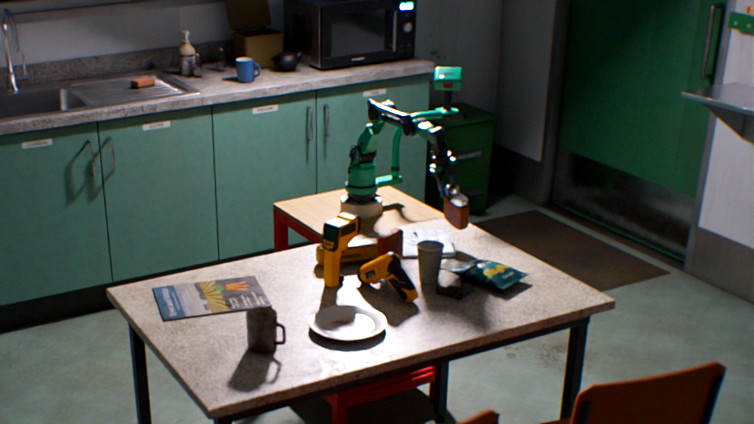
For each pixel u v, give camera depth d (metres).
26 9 4.407
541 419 3.603
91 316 4.441
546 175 5.445
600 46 4.966
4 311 4.315
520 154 5.582
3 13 4.190
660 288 4.552
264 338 2.519
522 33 5.366
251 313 2.560
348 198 3.457
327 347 2.562
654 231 4.896
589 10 4.982
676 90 4.601
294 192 4.640
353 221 2.840
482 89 5.611
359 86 4.579
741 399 3.690
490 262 2.913
